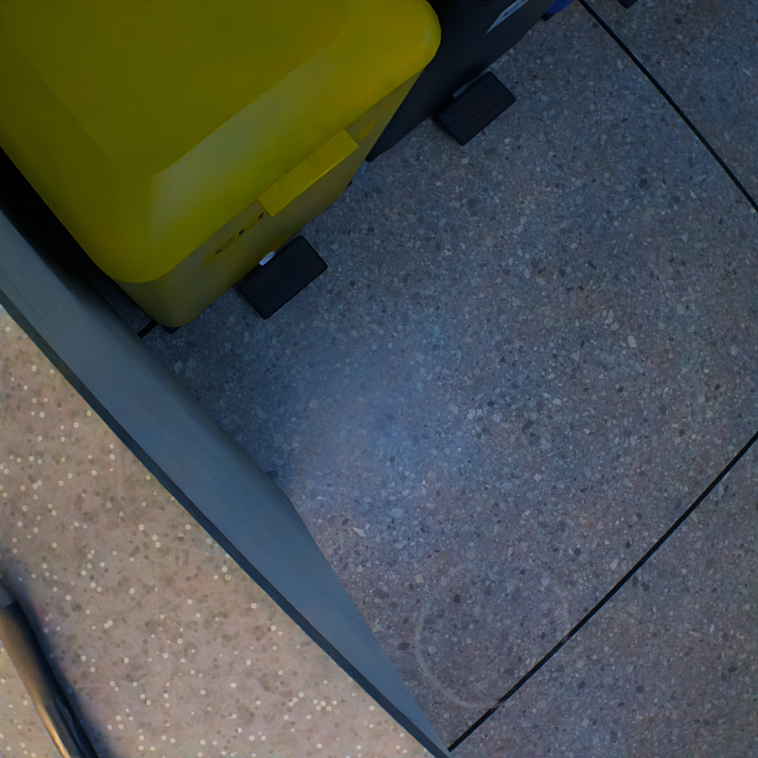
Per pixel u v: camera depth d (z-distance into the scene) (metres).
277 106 0.634
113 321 0.869
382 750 0.297
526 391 1.240
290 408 1.191
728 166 1.290
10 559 0.279
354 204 1.204
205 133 0.624
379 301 1.209
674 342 1.274
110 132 0.614
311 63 0.636
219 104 0.625
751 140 1.297
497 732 1.234
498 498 1.234
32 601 0.280
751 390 1.294
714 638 1.286
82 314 0.571
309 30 0.635
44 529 0.281
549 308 1.245
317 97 0.641
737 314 1.291
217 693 0.289
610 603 1.259
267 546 0.422
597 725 1.258
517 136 1.239
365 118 0.704
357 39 0.642
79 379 0.311
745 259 1.294
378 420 1.209
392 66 0.652
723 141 1.289
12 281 0.357
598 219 1.257
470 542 1.228
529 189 1.241
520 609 1.239
